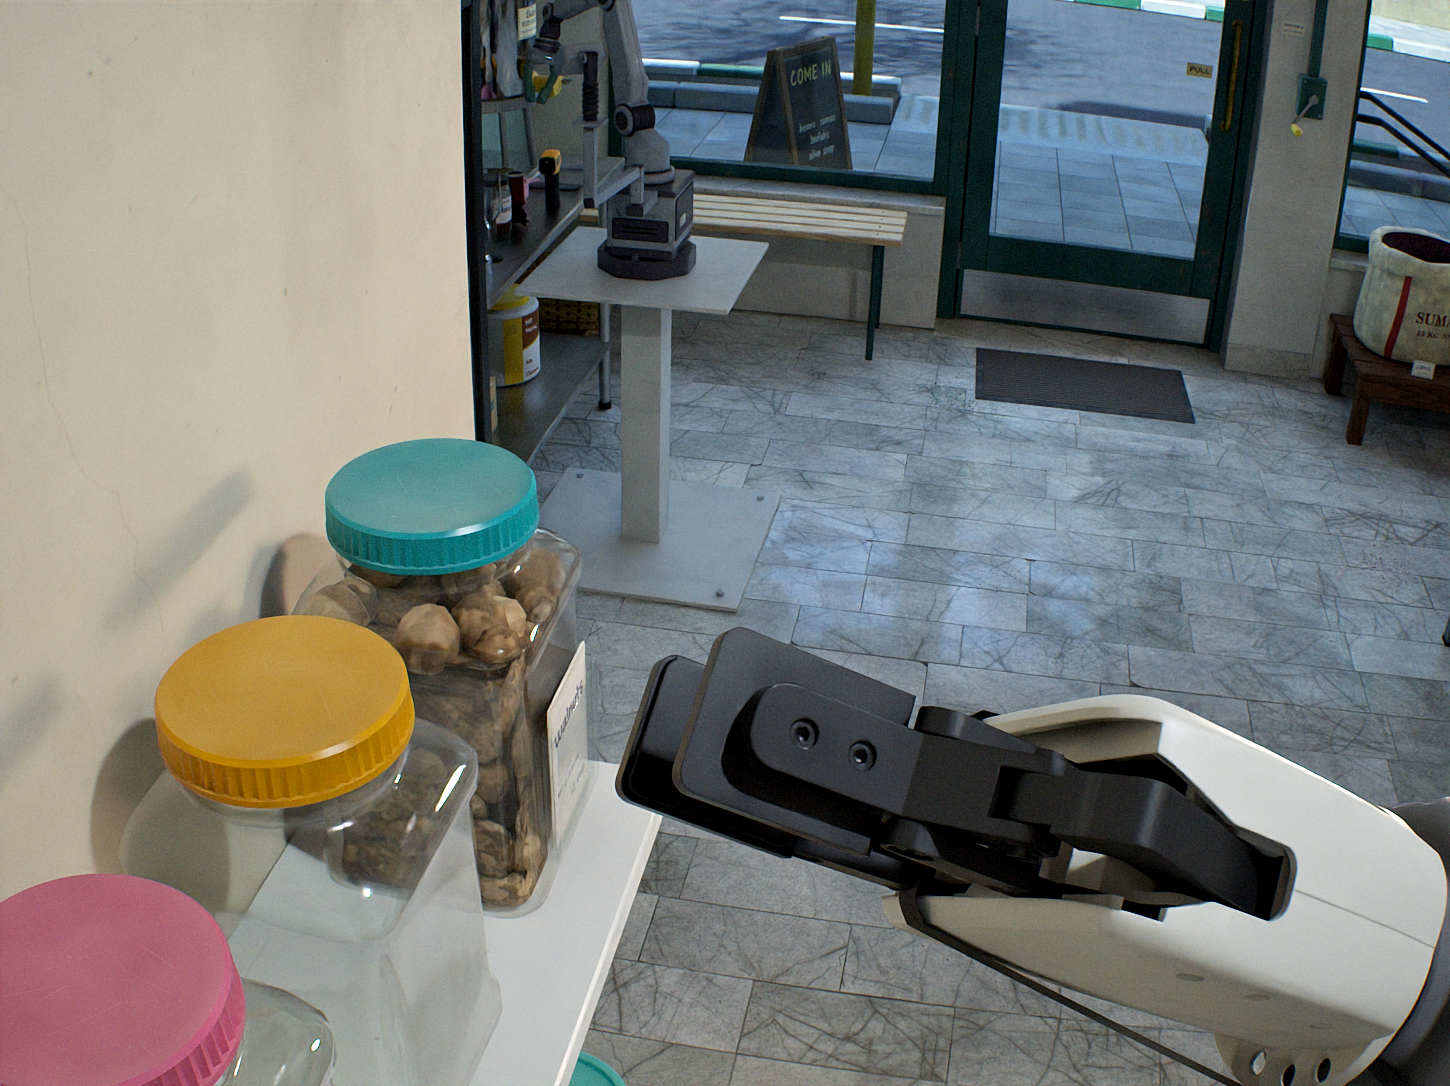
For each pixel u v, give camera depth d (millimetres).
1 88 481
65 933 449
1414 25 13937
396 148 868
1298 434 4609
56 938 447
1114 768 307
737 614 3597
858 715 272
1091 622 3603
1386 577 3829
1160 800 248
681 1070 2379
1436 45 12827
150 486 640
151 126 592
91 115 544
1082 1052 2414
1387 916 283
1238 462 4407
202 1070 420
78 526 583
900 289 5193
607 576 3707
